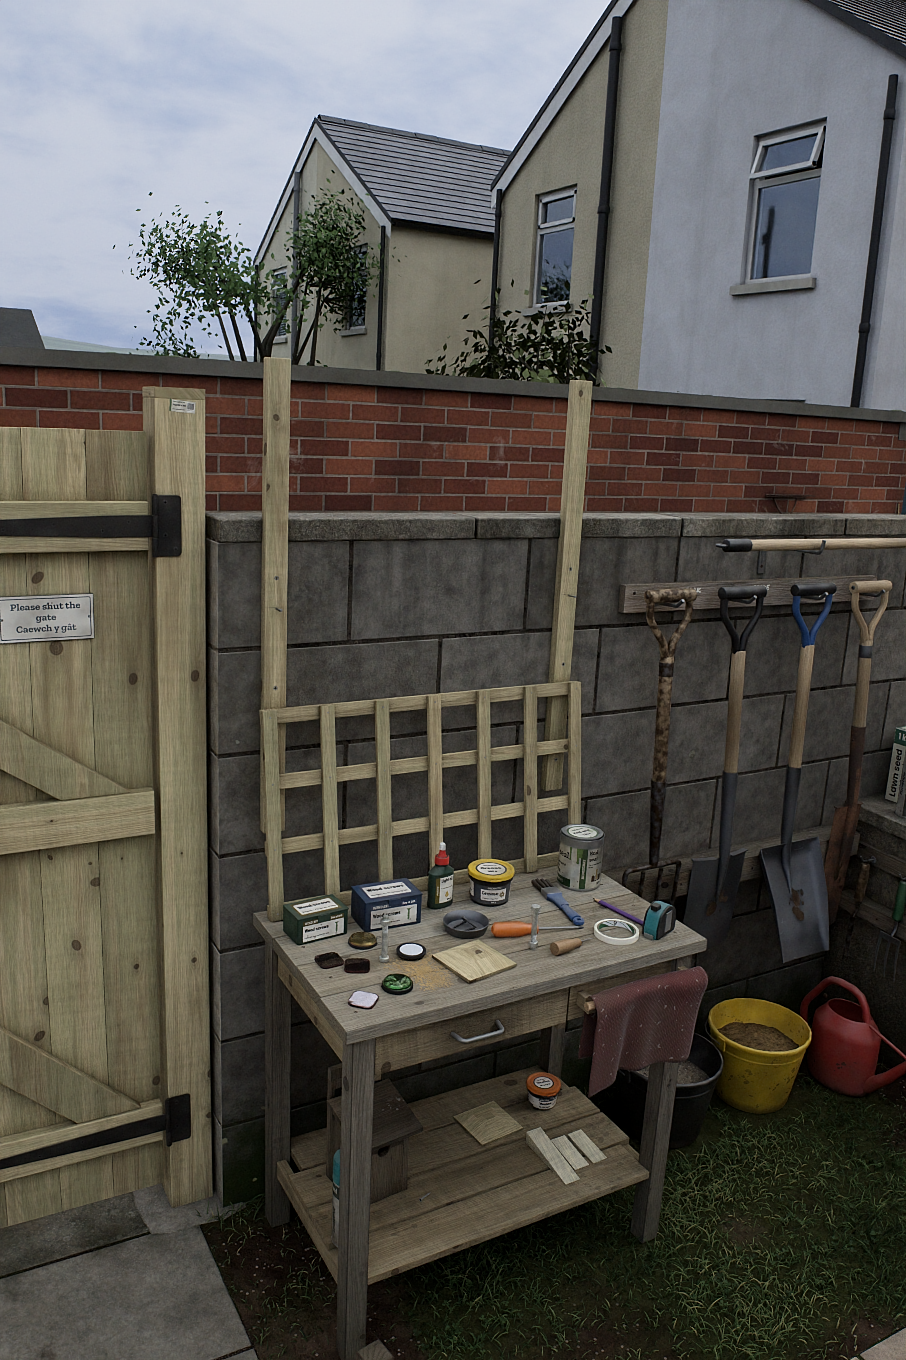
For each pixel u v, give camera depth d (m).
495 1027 2.043
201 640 2.163
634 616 2.646
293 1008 2.425
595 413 4.962
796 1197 2.589
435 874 2.304
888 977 3.135
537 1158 2.398
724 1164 2.698
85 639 2.076
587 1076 2.953
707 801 2.929
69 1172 2.324
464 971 2.045
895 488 6.098
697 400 5.207
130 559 2.082
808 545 2.630
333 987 1.986
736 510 5.533
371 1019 1.887
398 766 2.344
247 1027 2.377
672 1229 2.468
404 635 2.341
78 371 3.824
